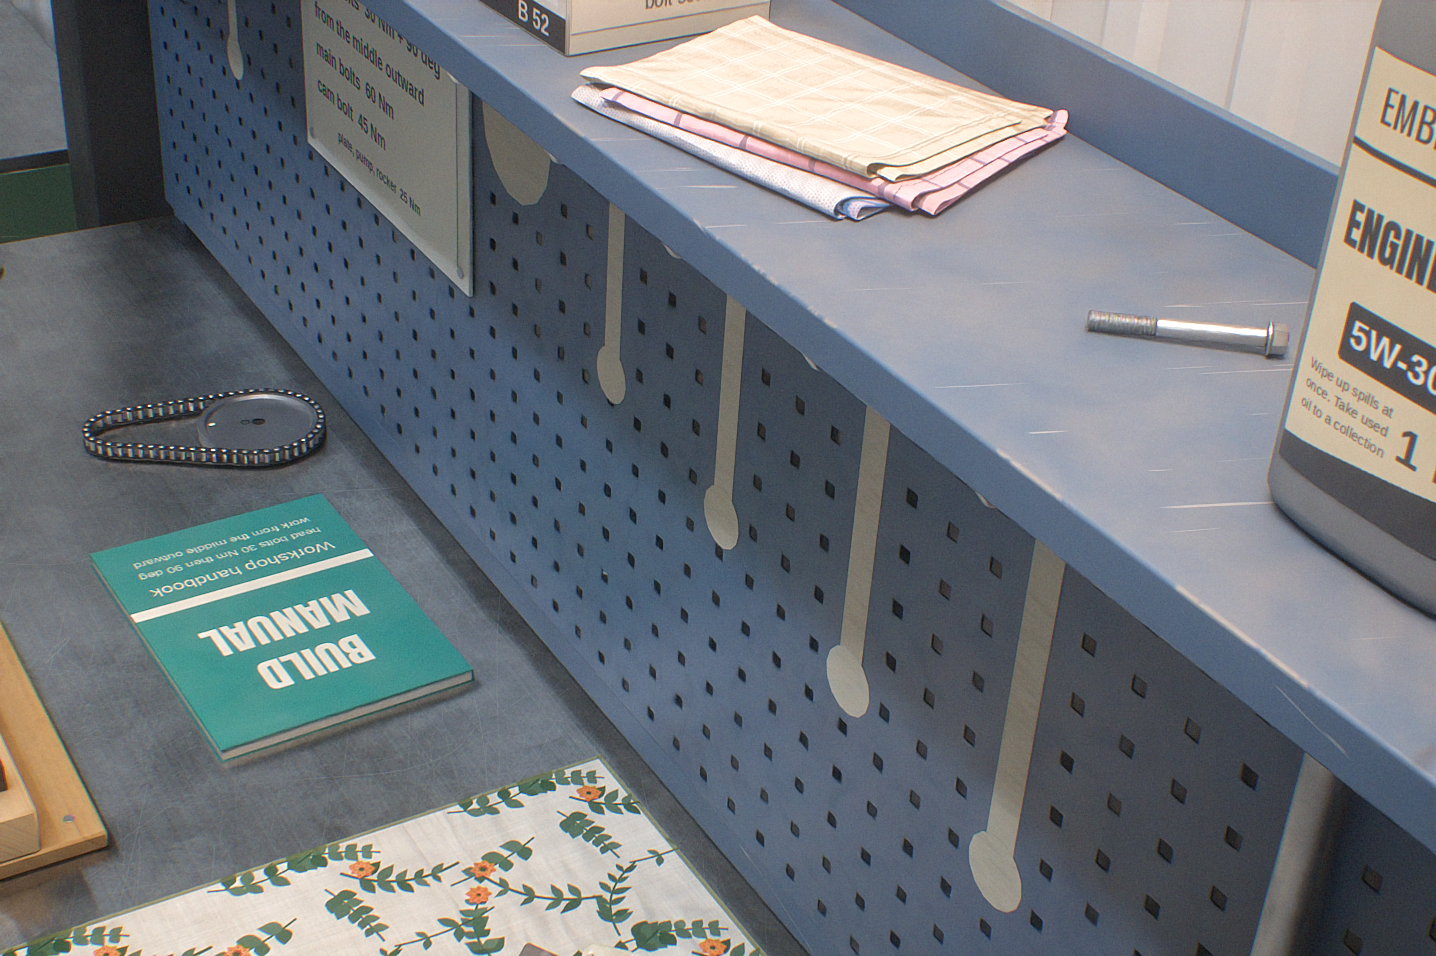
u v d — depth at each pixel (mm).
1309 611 626
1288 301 809
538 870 1459
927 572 1142
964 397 728
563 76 974
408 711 1605
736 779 1410
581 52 998
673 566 1418
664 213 864
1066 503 672
